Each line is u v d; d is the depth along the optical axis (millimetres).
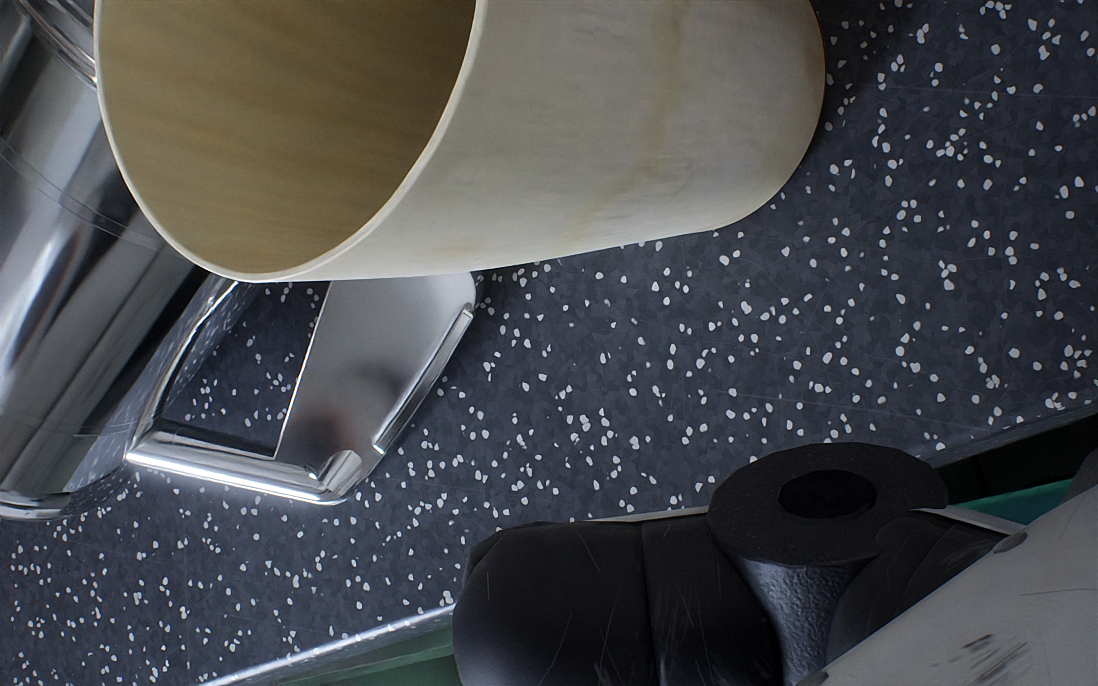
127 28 314
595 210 317
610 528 171
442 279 399
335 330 411
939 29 356
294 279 291
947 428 357
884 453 174
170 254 376
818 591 161
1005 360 351
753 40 336
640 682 165
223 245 306
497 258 316
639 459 395
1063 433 1286
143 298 384
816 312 372
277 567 450
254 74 336
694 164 332
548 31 279
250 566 455
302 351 444
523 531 174
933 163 357
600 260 399
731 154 342
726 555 165
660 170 323
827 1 369
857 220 366
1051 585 103
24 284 380
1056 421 365
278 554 450
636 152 312
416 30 364
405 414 414
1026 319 348
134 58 315
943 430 358
